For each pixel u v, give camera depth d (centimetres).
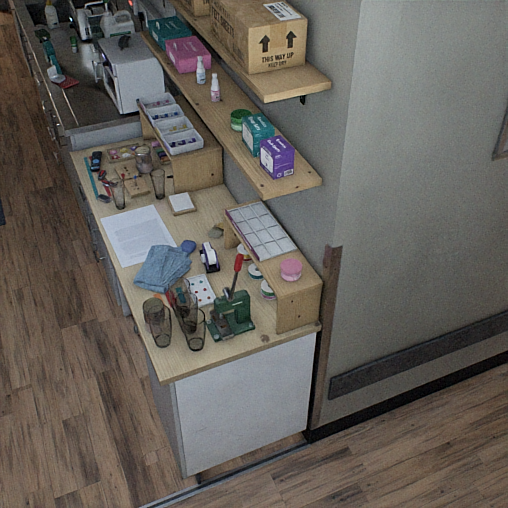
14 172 423.3
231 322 216.2
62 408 281.2
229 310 222.4
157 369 202.6
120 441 268.6
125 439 269.3
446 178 194.8
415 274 221.3
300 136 192.2
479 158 195.5
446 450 265.5
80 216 386.9
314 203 196.0
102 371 296.8
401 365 255.7
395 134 173.3
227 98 222.7
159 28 255.1
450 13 154.8
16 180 416.1
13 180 416.1
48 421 276.1
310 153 188.8
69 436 270.4
